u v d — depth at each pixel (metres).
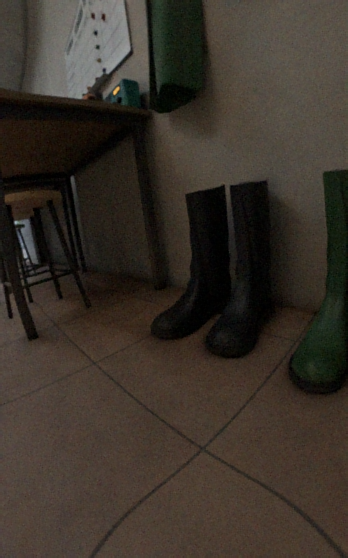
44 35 1.444
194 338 0.568
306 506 0.170
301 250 0.593
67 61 1.238
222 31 0.532
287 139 0.530
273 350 0.466
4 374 0.460
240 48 0.516
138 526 0.173
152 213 0.927
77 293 1.109
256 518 0.168
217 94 0.624
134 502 0.196
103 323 0.721
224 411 0.329
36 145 0.865
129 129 0.879
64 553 0.163
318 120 0.456
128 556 0.156
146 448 0.276
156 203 0.972
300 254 0.598
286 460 0.222
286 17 0.422
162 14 0.519
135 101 0.796
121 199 1.158
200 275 0.640
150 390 0.400
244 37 0.497
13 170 1.096
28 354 0.556
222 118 0.643
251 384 0.379
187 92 0.663
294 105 0.483
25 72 2.074
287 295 0.657
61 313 0.852
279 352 0.454
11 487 0.213
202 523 0.171
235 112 0.606
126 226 1.186
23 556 0.167
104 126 0.855
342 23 0.367
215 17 0.532
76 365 0.498
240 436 0.277
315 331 0.394
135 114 0.796
